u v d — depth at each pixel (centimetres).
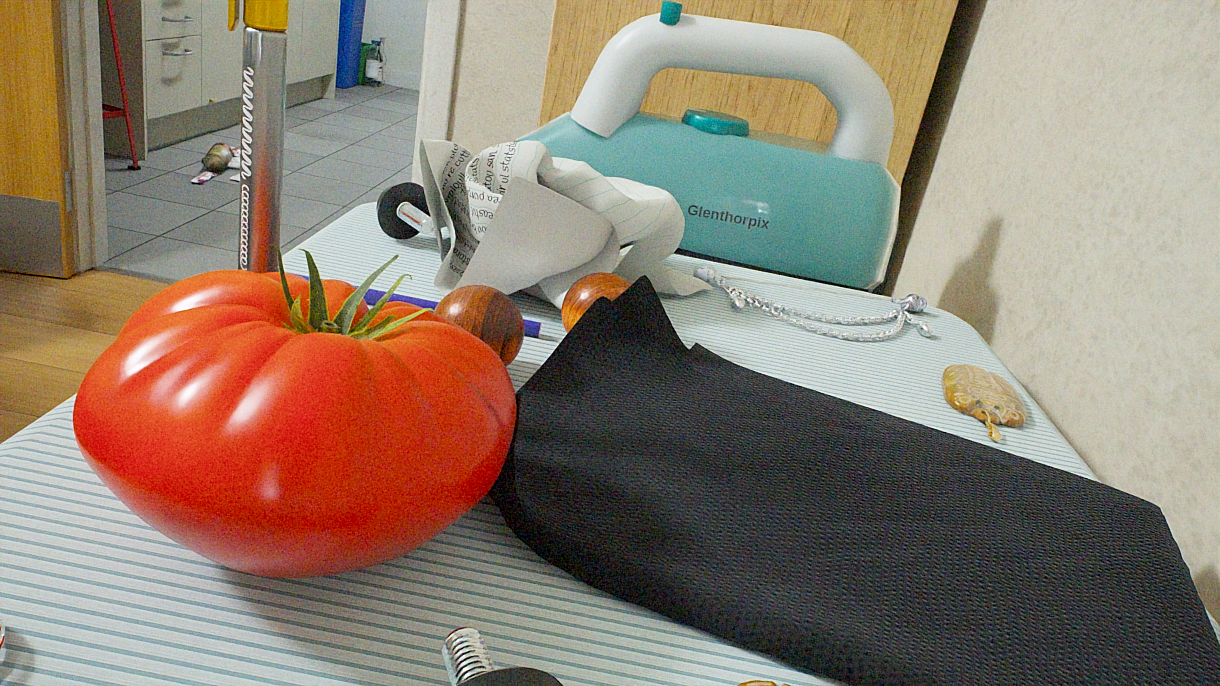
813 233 50.9
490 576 20.9
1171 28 40.8
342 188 349.6
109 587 18.3
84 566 18.8
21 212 219.2
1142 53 42.9
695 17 51.0
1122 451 38.1
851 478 27.6
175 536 16.7
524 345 33.4
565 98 71.0
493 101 208.5
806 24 67.6
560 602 20.5
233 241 274.8
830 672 19.4
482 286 29.7
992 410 35.1
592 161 52.7
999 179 57.4
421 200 41.8
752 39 50.6
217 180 329.3
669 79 69.9
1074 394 42.9
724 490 25.5
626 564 20.9
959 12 72.8
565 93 70.9
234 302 19.5
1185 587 25.1
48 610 17.5
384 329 20.2
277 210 24.7
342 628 18.5
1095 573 25.1
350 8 528.9
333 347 17.4
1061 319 45.6
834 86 51.5
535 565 21.5
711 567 21.9
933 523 26.0
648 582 20.5
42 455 22.0
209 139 380.7
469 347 20.6
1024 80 56.6
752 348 37.4
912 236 73.4
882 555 23.9
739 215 51.2
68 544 19.3
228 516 15.8
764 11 67.5
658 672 19.0
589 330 31.6
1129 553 26.4
